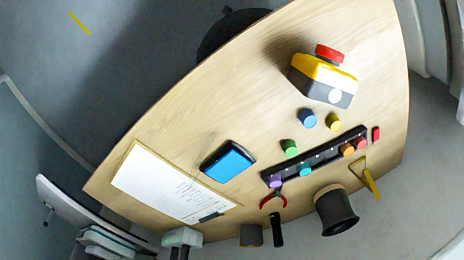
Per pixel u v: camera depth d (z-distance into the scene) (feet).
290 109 0.848
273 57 0.690
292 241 1.517
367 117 0.817
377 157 1.022
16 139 2.834
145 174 1.230
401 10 0.643
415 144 1.009
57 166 3.955
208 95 0.833
